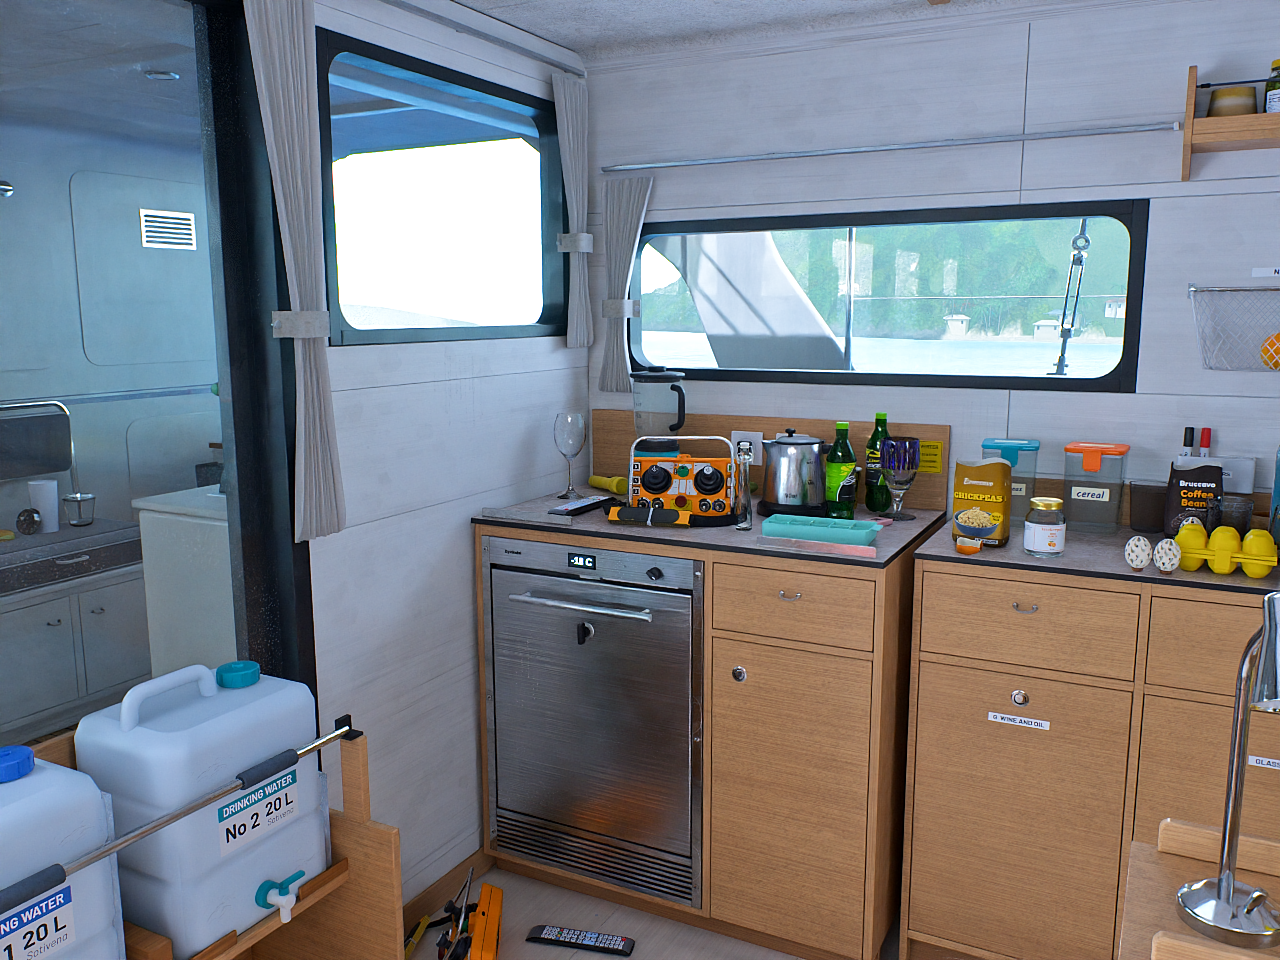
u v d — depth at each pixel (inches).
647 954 88.25
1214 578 71.56
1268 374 83.12
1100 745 75.92
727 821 86.76
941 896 83.29
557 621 91.77
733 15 92.56
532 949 89.02
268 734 61.71
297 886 64.72
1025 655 77.49
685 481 94.14
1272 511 78.20
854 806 81.22
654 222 106.56
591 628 89.96
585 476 113.34
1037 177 88.92
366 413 82.22
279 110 70.49
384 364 83.66
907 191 94.10
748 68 99.32
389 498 85.35
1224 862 30.43
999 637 78.19
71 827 50.86
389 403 84.52
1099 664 75.15
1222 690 71.64
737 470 94.26
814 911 84.18
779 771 83.83
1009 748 79.05
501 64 94.57
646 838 90.68
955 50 90.51
